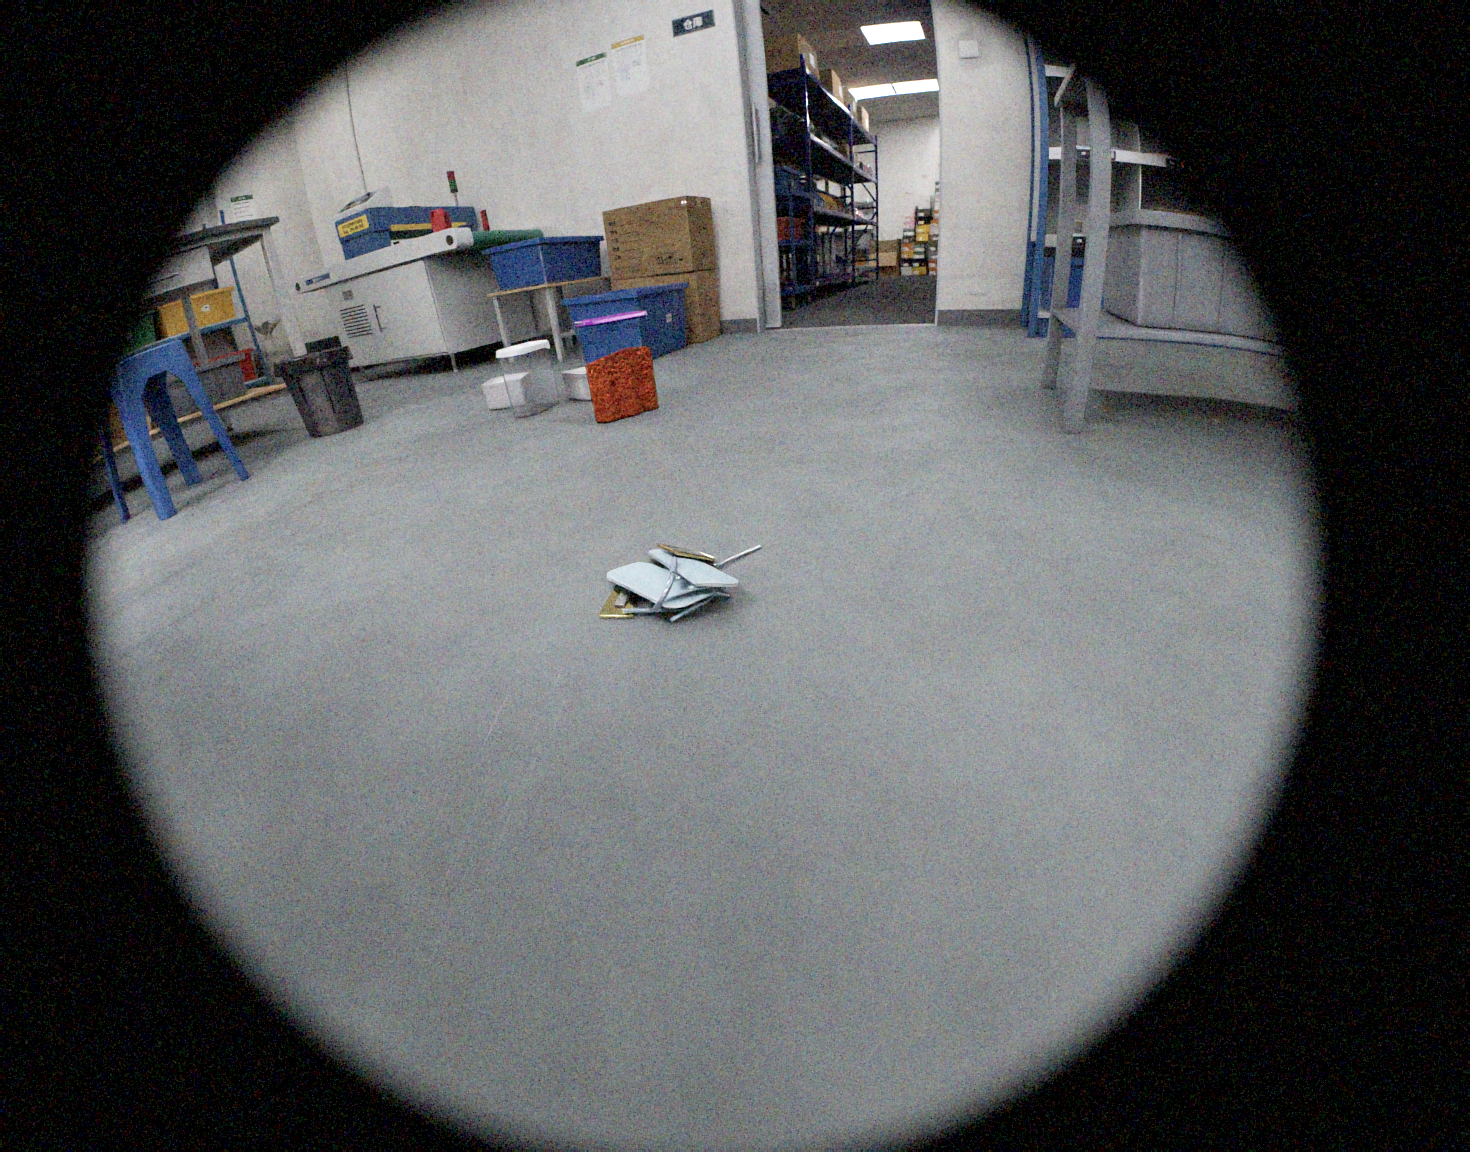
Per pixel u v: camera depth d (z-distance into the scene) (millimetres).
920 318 3086
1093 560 658
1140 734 418
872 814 394
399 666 618
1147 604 567
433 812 433
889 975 295
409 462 1428
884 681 517
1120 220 974
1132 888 311
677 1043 276
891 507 855
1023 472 928
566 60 2756
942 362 1855
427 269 2838
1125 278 1037
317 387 1863
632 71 2670
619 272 2971
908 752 440
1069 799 379
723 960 315
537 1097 252
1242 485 801
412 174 3510
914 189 8682
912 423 1242
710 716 501
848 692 509
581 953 326
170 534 1184
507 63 2876
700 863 375
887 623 595
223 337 3635
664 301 2594
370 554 915
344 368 1932
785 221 4004
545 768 466
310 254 4132
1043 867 337
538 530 923
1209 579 590
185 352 1339
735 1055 267
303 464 1598
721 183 2813
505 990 307
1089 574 632
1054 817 368
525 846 399
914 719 471
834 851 372
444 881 376
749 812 408
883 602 631
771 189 2829
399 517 1060
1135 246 944
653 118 2766
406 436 1729
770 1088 251
